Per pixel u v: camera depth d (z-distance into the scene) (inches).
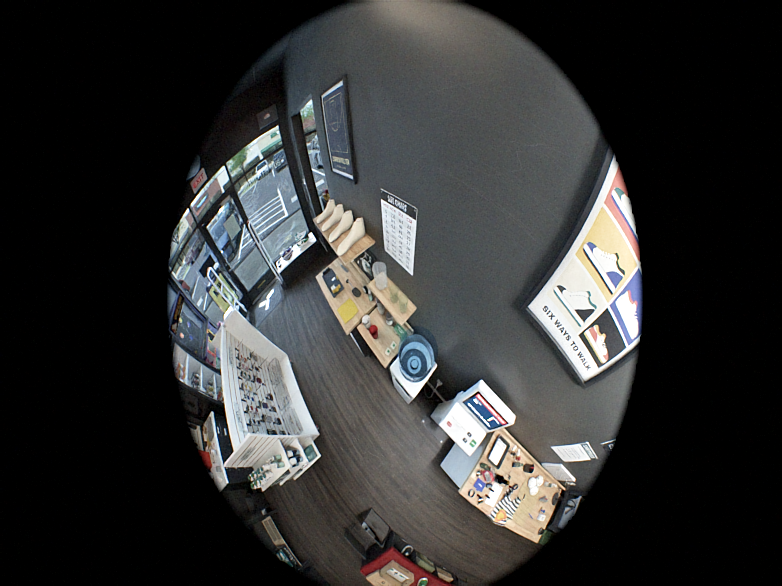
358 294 65.26
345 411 72.34
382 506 47.95
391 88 14.90
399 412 74.06
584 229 7.31
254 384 43.31
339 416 70.60
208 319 45.85
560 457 18.63
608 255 5.24
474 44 5.00
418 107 14.91
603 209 4.37
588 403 10.53
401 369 39.70
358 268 70.75
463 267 25.54
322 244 136.14
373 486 53.52
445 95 11.62
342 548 29.77
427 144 17.93
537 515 16.88
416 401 77.09
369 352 84.96
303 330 93.91
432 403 76.50
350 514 43.30
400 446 65.21
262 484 19.35
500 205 15.26
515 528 17.63
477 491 30.08
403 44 8.59
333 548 28.37
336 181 46.16
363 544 33.77
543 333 16.43
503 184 13.56
